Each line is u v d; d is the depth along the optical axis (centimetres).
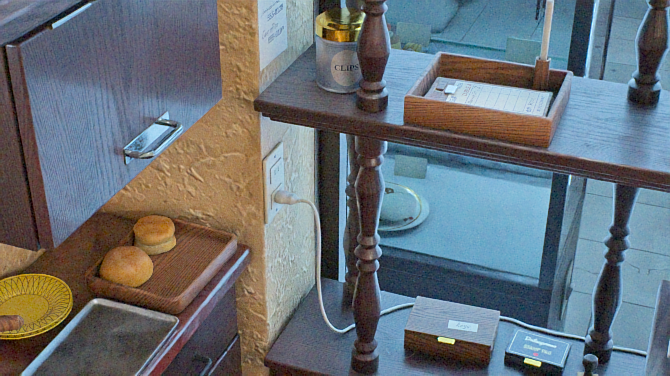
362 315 162.5
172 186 167.5
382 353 173.7
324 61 148.0
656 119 142.5
